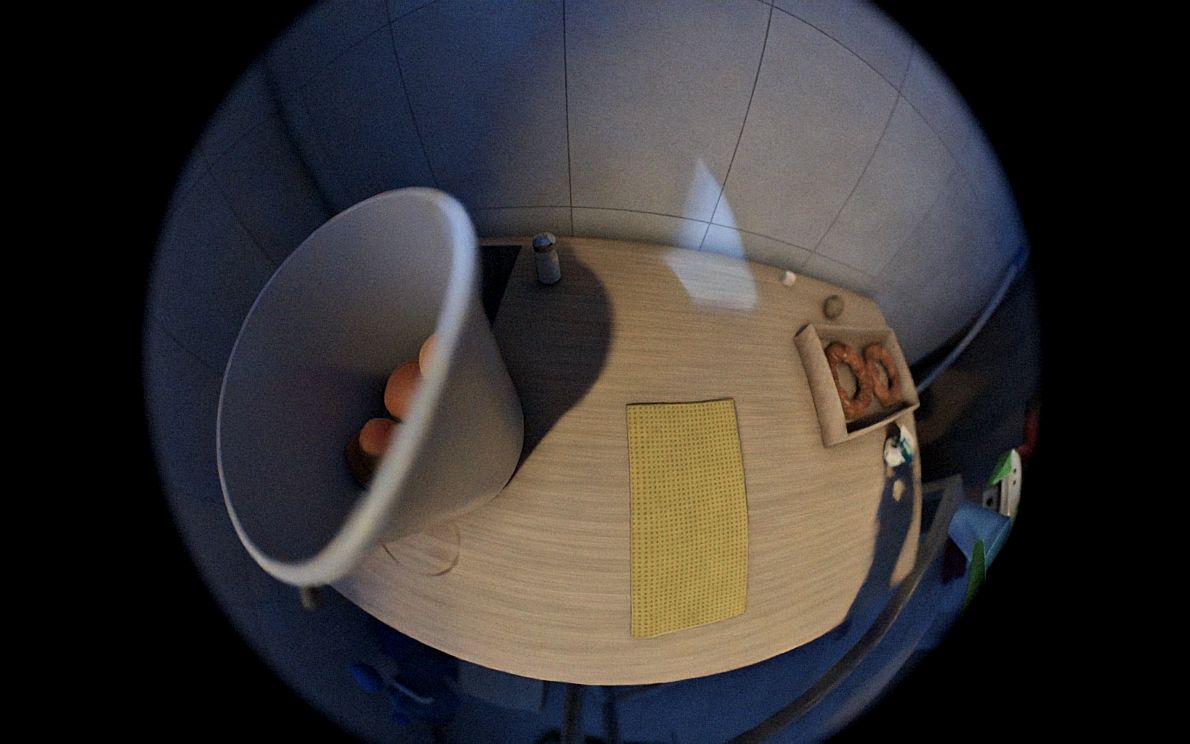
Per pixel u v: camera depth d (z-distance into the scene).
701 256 0.455
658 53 0.177
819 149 0.226
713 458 0.292
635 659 0.174
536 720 0.357
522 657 0.173
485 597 0.213
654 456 0.295
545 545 0.250
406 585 0.204
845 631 0.413
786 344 0.372
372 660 0.189
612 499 0.276
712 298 0.409
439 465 0.103
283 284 0.132
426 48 0.143
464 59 0.177
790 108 0.191
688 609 0.204
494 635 0.186
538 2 0.113
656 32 0.149
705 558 0.236
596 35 0.162
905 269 0.329
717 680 0.462
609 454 0.300
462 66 0.187
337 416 0.216
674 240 0.465
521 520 0.262
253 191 0.137
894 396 0.286
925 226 0.210
